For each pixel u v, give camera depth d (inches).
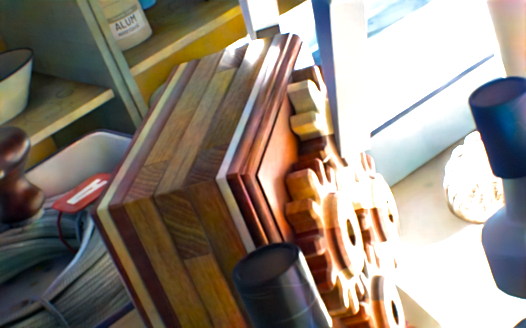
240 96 18.27
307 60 20.04
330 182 17.70
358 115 17.54
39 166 31.46
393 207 20.73
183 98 19.22
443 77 29.90
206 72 20.00
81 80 91.59
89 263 24.12
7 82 86.81
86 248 24.96
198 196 15.88
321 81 18.71
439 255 22.46
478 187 22.92
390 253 20.44
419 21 34.43
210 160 16.36
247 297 9.89
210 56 20.74
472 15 33.12
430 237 23.21
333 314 16.87
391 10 36.34
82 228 27.11
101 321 21.96
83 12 83.30
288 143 17.60
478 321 20.01
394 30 34.56
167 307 16.91
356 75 17.07
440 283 21.56
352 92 17.23
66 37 88.96
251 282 9.79
